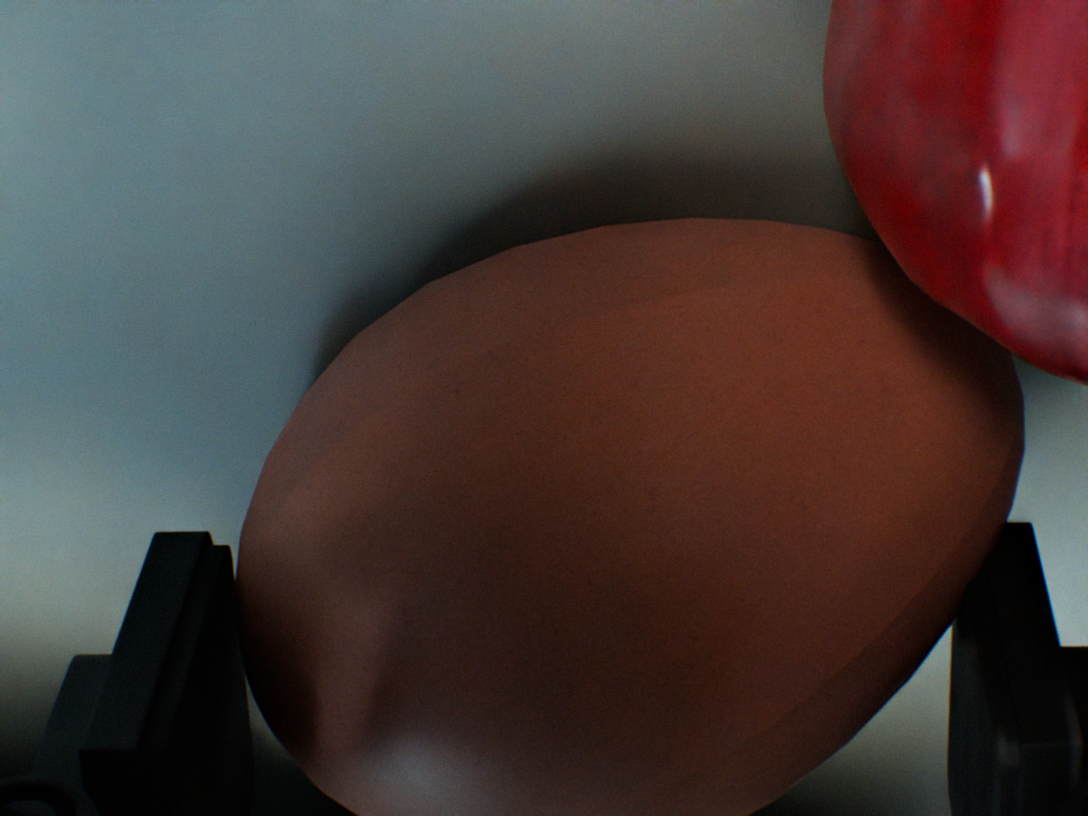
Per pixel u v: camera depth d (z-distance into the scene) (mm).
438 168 264
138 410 283
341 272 272
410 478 236
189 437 286
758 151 266
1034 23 200
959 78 205
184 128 258
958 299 215
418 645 235
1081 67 198
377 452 239
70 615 304
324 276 272
